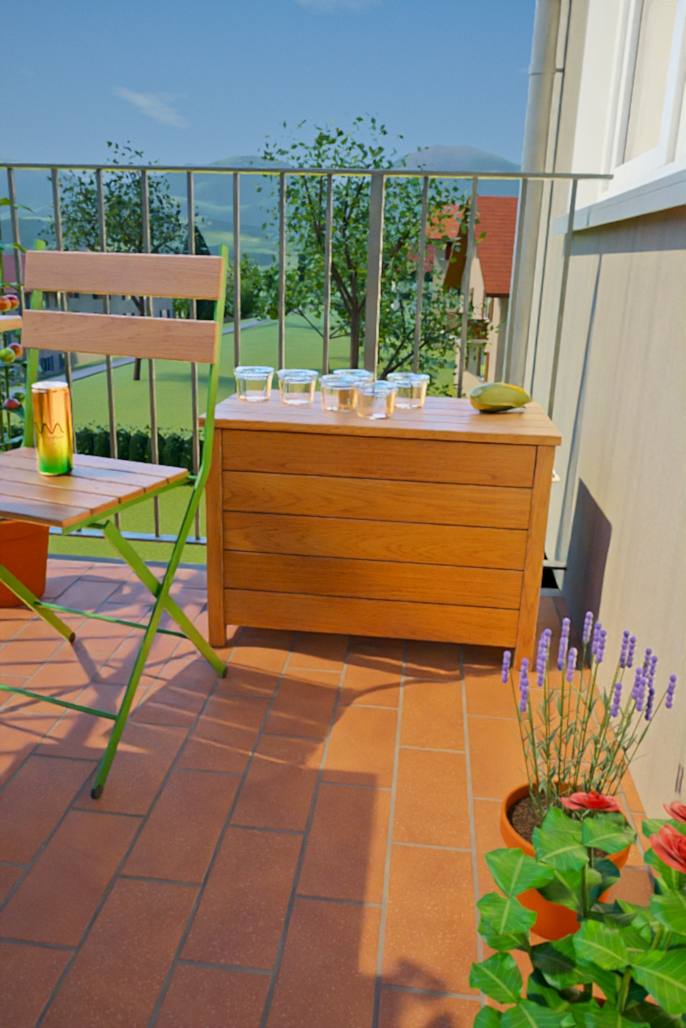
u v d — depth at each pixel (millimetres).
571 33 2542
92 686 1570
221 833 1183
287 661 1694
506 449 1551
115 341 1439
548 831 694
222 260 1356
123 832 1176
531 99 2659
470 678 1645
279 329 1969
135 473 1368
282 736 1427
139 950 978
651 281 1417
